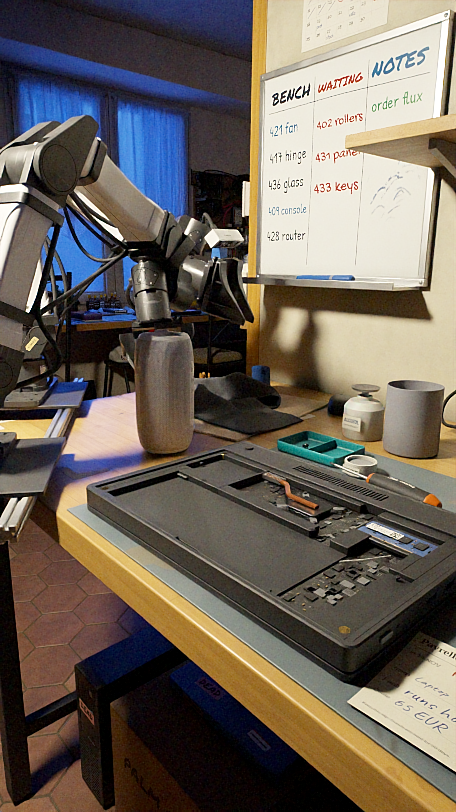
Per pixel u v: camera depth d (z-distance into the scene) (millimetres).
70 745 1257
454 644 404
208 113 3930
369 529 529
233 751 919
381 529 527
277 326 1285
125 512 551
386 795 304
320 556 488
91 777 1128
